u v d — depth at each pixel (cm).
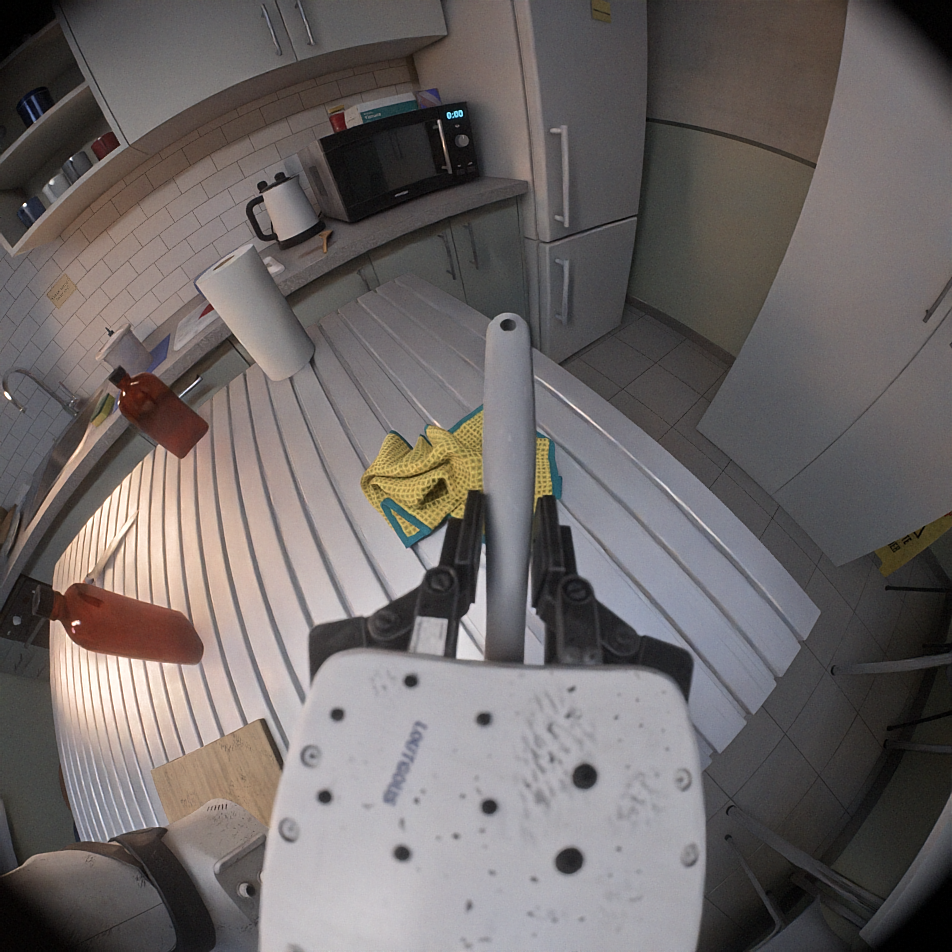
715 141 69.9
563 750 5.1
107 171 30.4
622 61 47.8
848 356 50.7
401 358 48.5
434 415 41.1
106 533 43.5
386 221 73.0
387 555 32.6
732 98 49.9
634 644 8.3
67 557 42.9
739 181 75.3
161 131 33.2
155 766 20.1
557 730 5.5
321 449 43.3
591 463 34.0
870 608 66.5
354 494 37.1
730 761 60.3
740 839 42.1
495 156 81.3
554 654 9.8
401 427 41.1
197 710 24.9
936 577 54.5
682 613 24.6
